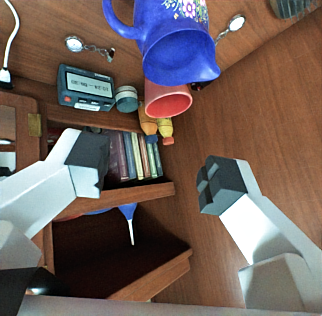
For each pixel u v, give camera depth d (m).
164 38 0.287
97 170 0.051
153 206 0.656
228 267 0.445
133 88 0.448
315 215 0.325
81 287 0.398
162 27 0.188
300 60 0.342
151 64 0.261
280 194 0.365
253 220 0.055
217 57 0.402
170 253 0.509
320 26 0.321
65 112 0.398
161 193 0.530
